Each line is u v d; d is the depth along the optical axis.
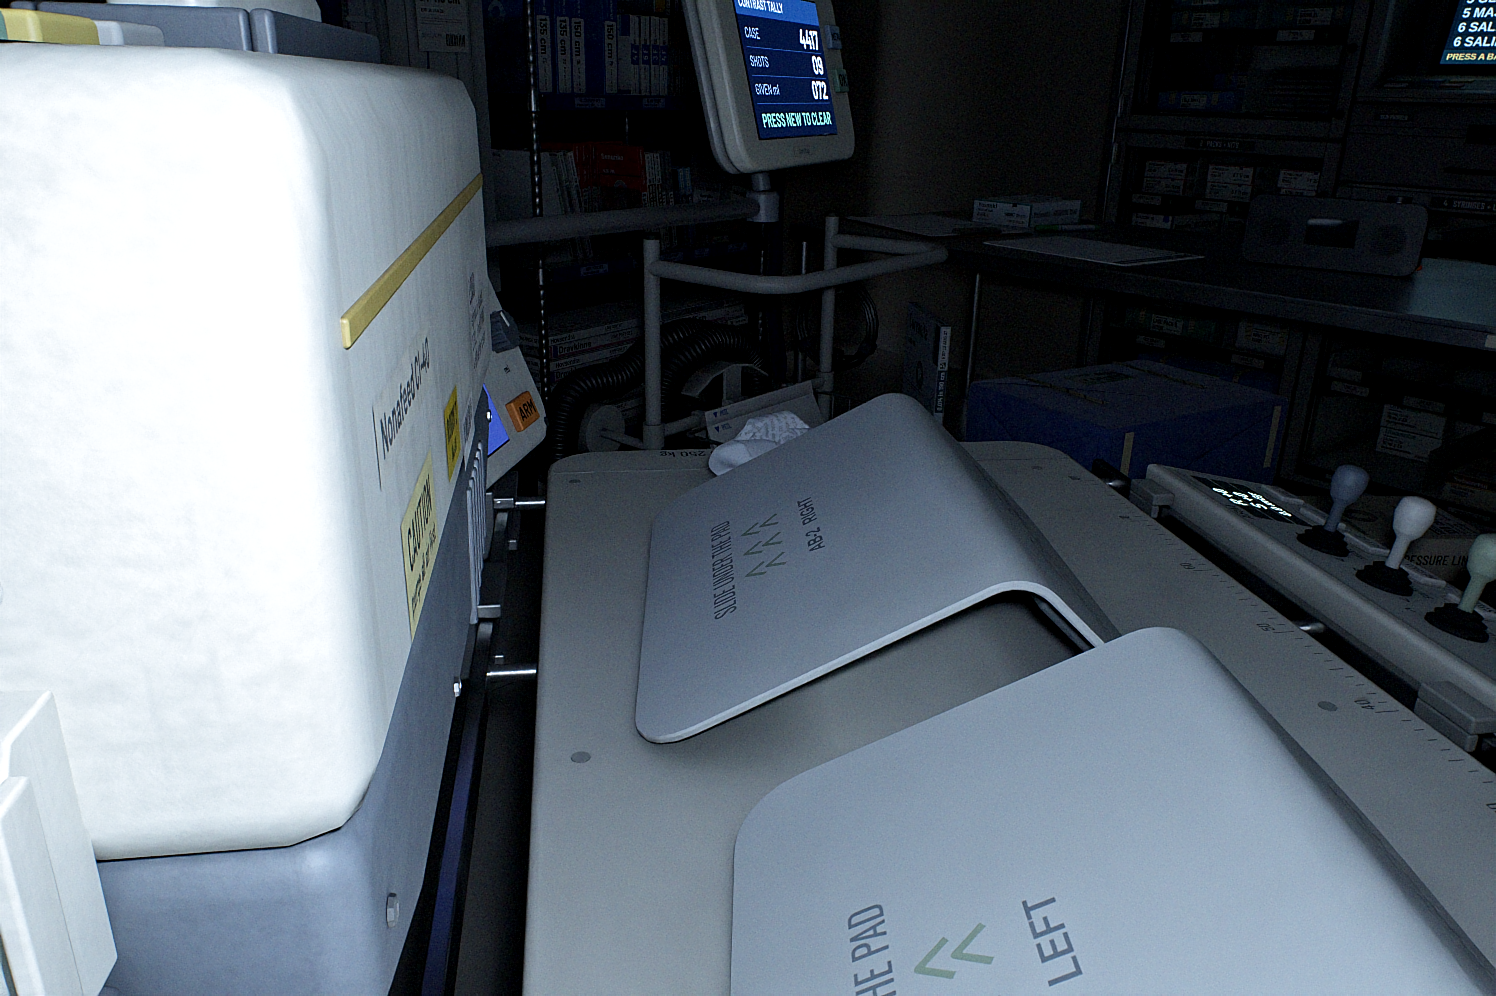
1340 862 0.350
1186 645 0.487
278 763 0.175
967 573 0.569
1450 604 0.729
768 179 1.159
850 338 5.270
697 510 0.848
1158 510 0.974
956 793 0.462
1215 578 0.808
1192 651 0.483
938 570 0.586
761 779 0.560
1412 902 0.348
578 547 0.834
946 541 0.611
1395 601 0.761
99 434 0.153
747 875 0.480
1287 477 3.006
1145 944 0.353
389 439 0.210
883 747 0.516
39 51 0.152
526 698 2.143
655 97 2.978
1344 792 0.529
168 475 0.156
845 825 0.479
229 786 0.175
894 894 0.427
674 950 0.448
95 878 0.177
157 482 0.157
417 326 0.256
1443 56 2.633
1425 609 0.759
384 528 0.204
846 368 1.852
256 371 0.156
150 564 0.161
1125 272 1.662
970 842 0.432
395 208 0.230
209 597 0.164
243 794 0.176
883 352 5.038
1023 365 4.522
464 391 0.358
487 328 0.461
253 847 0.184
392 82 0.258
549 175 2.824
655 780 0.557
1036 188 4.304
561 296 3.740
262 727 0.172
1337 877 0.344
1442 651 0.681
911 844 0.448
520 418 0.792
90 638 0.163
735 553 0.738
